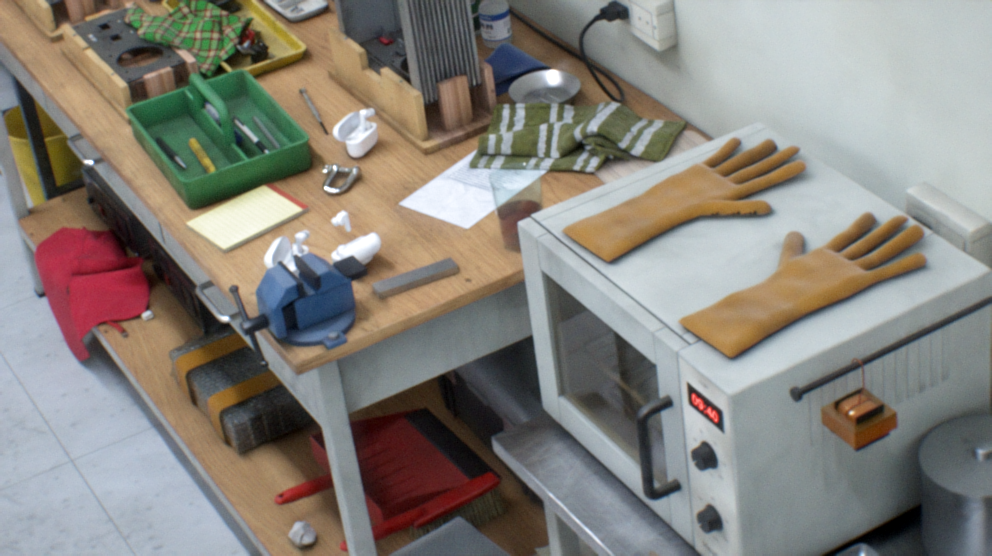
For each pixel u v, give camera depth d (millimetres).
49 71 3322
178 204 2898
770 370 2140
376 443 3421
